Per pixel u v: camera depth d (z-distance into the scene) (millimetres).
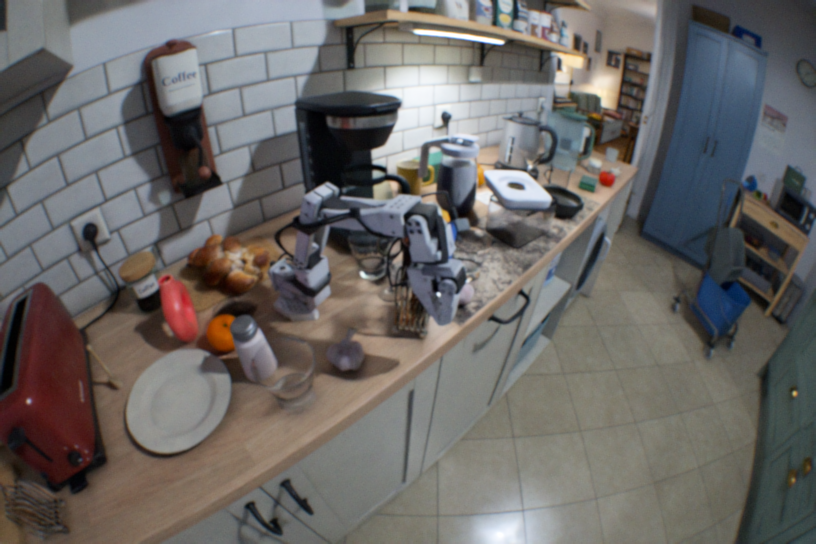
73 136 438
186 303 571
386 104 581
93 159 497
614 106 6168
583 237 1198
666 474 1002
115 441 379
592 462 1138
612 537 857
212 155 687
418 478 1170
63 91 372
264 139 776
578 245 1232
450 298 409
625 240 2524
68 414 303
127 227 626
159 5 420
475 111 1267
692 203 2006
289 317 599
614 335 1693
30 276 468
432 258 383
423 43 929
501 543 934
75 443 294
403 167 937
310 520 634
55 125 394
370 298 647
